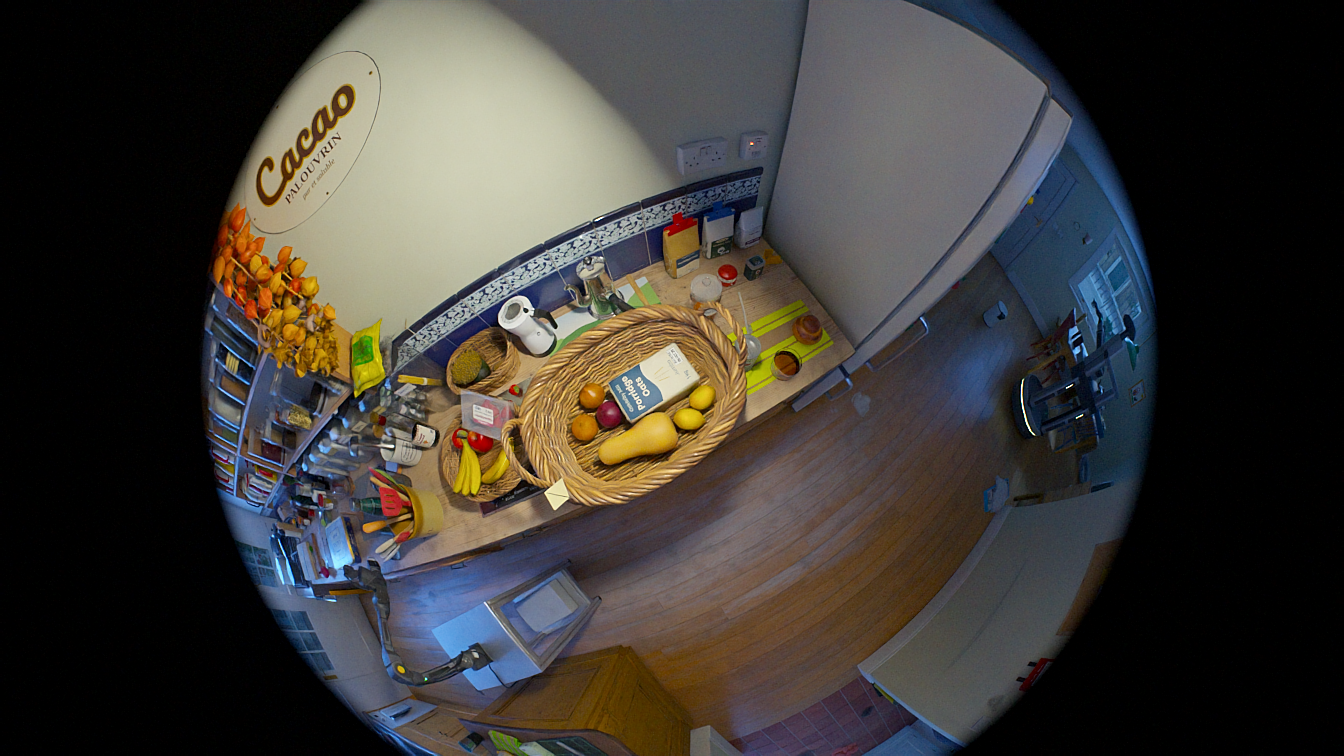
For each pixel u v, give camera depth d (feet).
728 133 2.205
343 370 1.415
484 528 2.251
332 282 1.159
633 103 1.624
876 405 5.472
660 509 4.918
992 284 6.875
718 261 3.367
